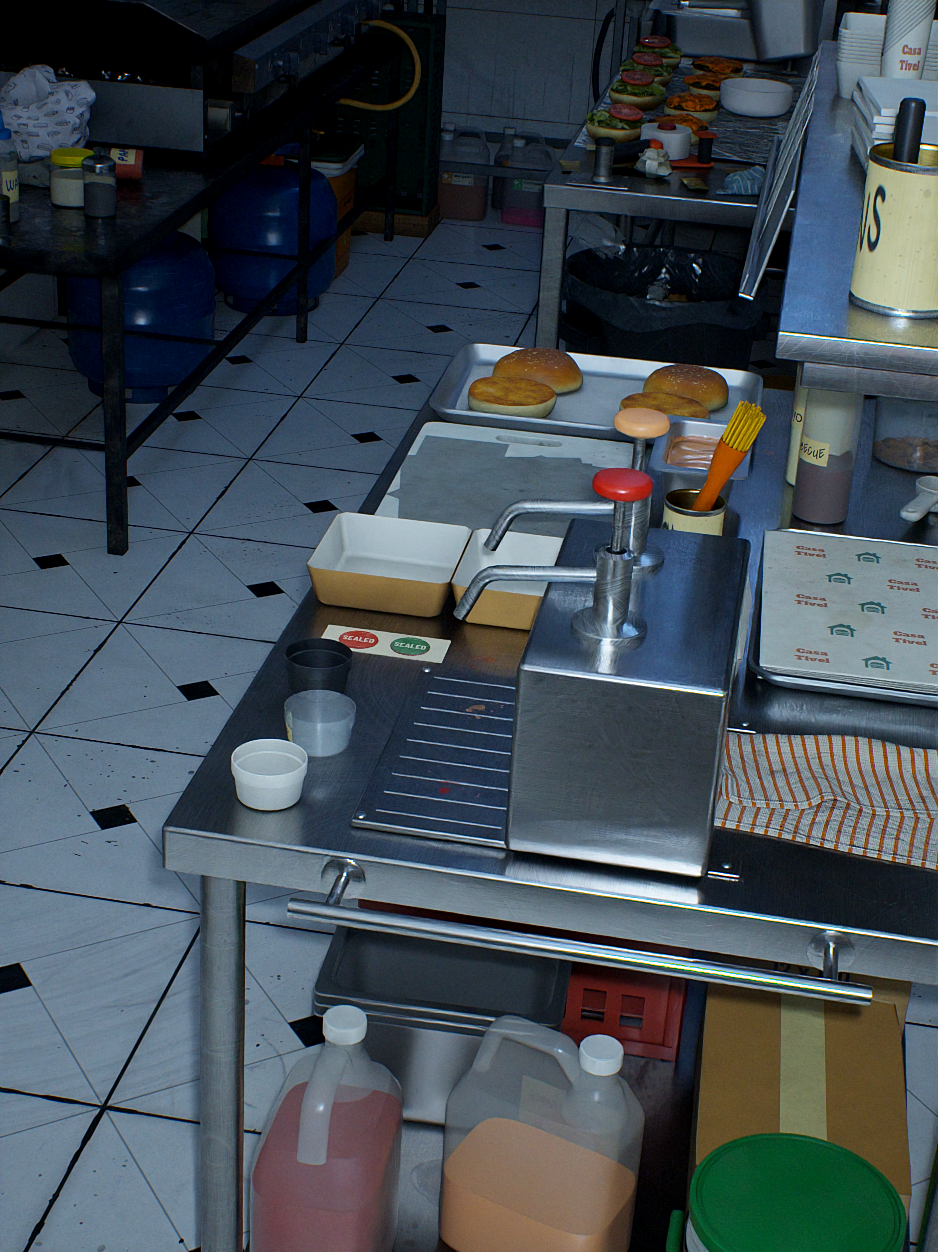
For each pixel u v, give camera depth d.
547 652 1.520
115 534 4.097
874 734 1.790
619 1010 2.332
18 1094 2.593
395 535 2.064
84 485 4.443
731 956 2.382
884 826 1.646
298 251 5.317
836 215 1.640
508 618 1.932
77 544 4.156
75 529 4.224
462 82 6.977
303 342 5.424
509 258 6.299
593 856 1.558
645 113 4.182
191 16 4.678
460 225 6.627
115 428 3.995
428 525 2.056
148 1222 2.398
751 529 2.200
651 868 1.554
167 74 4.994
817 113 2.014
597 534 1.729
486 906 1.560
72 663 3.678
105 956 2.873
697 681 1.490
